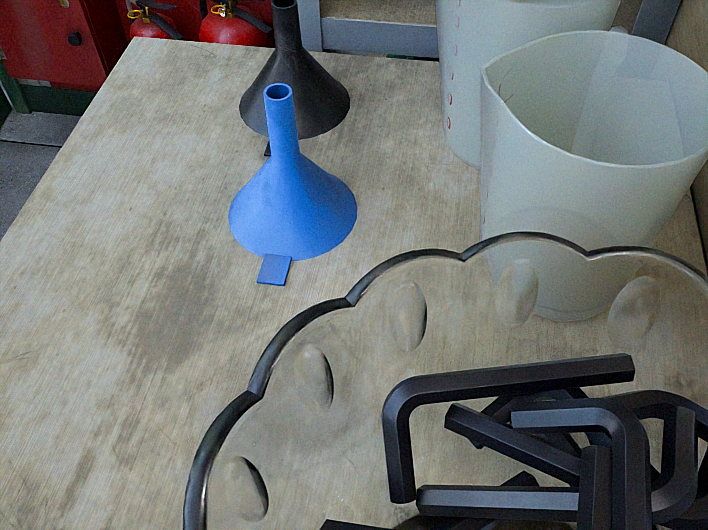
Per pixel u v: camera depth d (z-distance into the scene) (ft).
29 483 1.374
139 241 1.779
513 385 0.819
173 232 1.797
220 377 1.520
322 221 1.731
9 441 1.432
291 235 1.714
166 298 1.661
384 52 2.512
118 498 1.352
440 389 0.817
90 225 1.818
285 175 1.668
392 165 1.946
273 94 1.563
